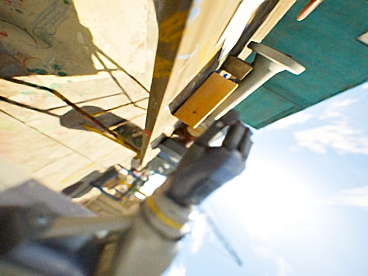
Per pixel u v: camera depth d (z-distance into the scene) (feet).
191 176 0.333
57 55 1.700
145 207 0.333
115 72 2.644
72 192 6.532
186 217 0.315
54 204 0.279
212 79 0.963
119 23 1.969
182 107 1.029
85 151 4.270
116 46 2.222
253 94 7.971
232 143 0.347
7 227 0.183
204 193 0.347
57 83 1.969
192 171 0.337
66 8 1.433
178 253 0.302
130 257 0.248
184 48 0.423
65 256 0.219
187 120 1.037
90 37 1.825
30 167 2.939
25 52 1.458
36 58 1.567
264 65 0.972
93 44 1.924
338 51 5.165
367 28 4.459
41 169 3.285
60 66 1.821
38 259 0.196
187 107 1.023
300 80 6.471
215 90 0.971
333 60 5.378
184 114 1.034
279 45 5.841
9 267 0.176
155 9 2.234
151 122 0.924
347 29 4.664
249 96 8.177
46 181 3.904
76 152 3.906
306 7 0.889
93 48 1.968
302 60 5.878
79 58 1.930
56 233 0.220
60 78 1.946
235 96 1.294
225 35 0.578
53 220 0.234
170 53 0.434
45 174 3.585
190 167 0.348
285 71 6.470
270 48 0.793
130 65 2.803
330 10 4.535
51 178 3.986
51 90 1.955
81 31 1.694
